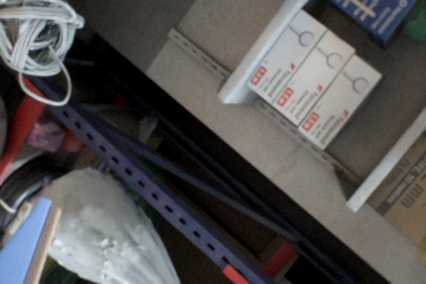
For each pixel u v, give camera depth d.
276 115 1.709
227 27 1.763
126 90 2.168
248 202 2.029
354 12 1.376
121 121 1.962
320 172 1.695
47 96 1.598
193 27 1.801
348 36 1.640
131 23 1.874
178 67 1.828
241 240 2.309
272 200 2.181
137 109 2.104
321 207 1.700
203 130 2.258
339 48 1.404
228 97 1.467
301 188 1.718
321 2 1.562
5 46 1.375
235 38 1.757
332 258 1.933
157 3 1.838
